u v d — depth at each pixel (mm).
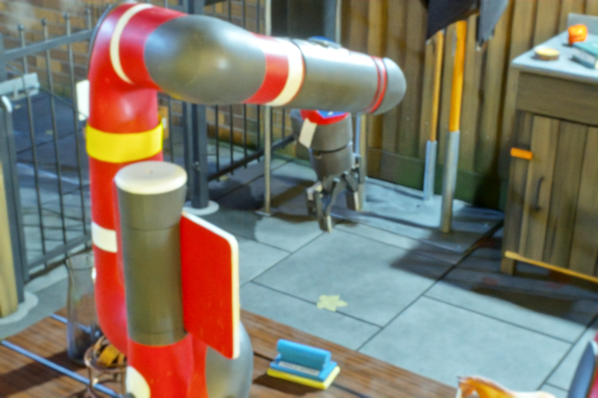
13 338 1950
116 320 1366
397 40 4425
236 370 1267
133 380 1233
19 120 5476
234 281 1121
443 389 1804
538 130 3527
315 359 1809
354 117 4699
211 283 1143
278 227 4221
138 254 1154
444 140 4452
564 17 3944
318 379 1800
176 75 1159
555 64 3450
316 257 3961
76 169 4810
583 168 3476
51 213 4327
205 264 1141
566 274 3848
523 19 4048
